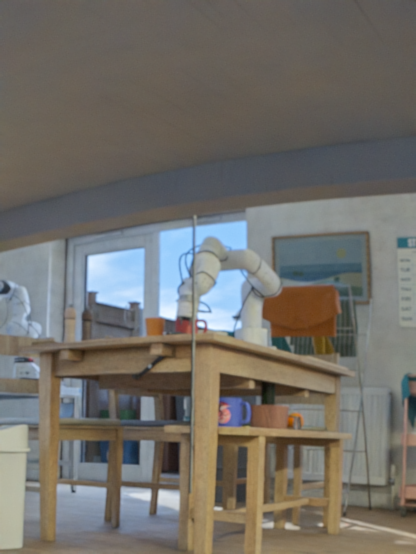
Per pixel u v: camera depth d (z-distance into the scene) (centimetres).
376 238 440.1
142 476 593.0
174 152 73.3
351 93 54.7
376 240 440.3
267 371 281.1
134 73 53.9
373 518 401.7
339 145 66.8
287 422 287.4
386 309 443.9
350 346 440.0
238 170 74.2
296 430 280.7
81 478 628.1
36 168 78.8
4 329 631.1
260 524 262.9
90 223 88.0
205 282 250.0
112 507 339.2
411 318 434.6
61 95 58.4
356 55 48.0
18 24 45.4
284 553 276.1
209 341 241.3
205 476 251.2
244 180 74.0
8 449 266.3
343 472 464.4
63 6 43.2
